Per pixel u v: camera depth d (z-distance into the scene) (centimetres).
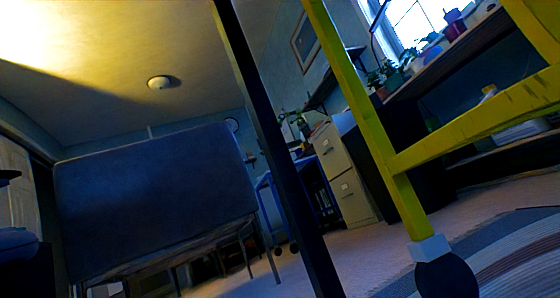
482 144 172.9
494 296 40.2
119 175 114.8
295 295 87.4
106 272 106.1
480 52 157.1
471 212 96.5
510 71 153.6
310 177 298.1
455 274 38.6
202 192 120.7
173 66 367.0
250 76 54.1
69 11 255.7
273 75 402.8
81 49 291.9
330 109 300.7
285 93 383.2
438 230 90.6
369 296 59.2
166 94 415.6
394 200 42.6
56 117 370.5
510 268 46.6
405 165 37.6
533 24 53.0
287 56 355.0
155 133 481.4
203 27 327.4
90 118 396.9
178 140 126.2
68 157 431.8
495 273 46.3
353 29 244.3
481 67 163.8
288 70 361.1
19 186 297.9
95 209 108.7
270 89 423.0
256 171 511.1
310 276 47.3
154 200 114.9
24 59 285.8
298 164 238.7
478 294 38.3
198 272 429.8
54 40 275.4
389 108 136.1
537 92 21.1
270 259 121.4
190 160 123.9
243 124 535.3
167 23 302.5
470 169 182.1
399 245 93.2
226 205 121.8
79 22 266.5
